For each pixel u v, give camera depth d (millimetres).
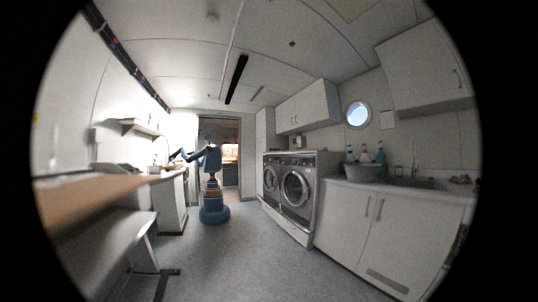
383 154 771
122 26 295
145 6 258
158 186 1138
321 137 1636
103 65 348
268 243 1176
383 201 467
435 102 242
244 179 2579
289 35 681
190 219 1599
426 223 206
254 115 2717
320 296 440
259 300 479
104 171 389
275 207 1677
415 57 275
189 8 392
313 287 534
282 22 566
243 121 2605
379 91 792
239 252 1019
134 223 368
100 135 449
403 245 282
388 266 307
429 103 282
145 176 485
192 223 1494
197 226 1438
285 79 1335
